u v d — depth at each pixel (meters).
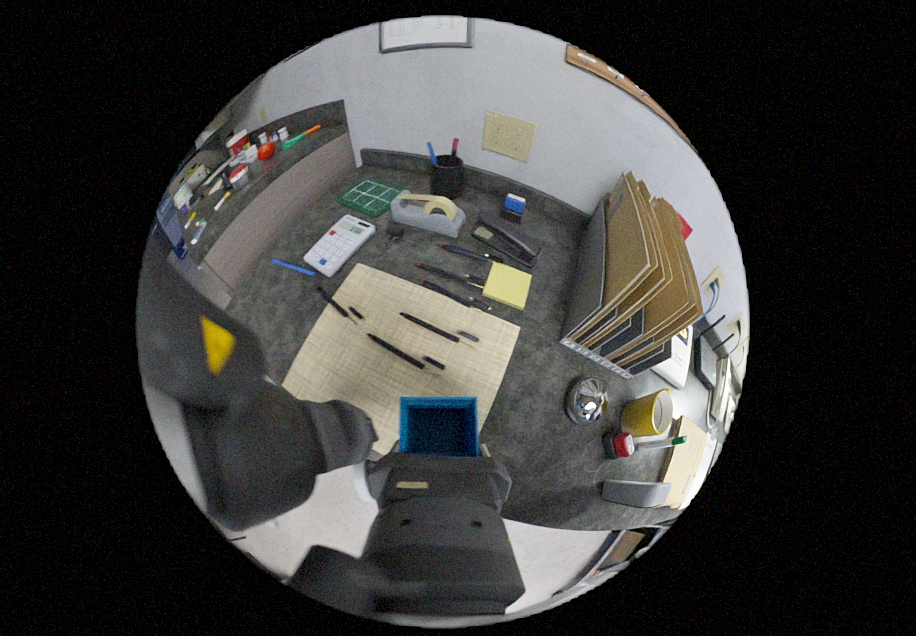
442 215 0.439
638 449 0.290
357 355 0.369
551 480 0.287
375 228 0.489
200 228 0.295
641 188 0.263
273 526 0.058
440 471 0.161
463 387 0.353
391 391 0.348
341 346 0.375
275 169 0.392
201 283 1.341
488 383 0.355
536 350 0.380
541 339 0.388
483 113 0.363
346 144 0.558
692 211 0.220
